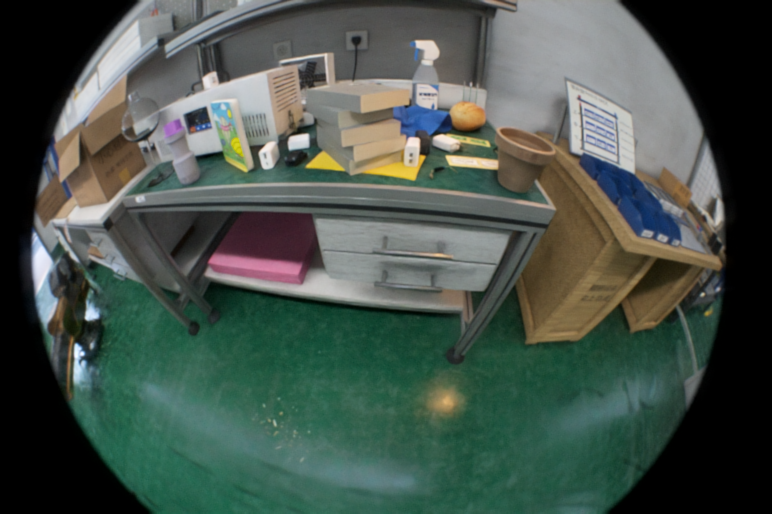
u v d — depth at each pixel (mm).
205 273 950
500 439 661
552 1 395
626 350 792
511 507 436
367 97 332
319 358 929
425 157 488
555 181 811
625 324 902
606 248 497
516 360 886
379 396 823
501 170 392
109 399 551
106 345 776
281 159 501
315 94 401
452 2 494
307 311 1084
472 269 532
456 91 755
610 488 295
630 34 292
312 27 668
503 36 601
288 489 537
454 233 466
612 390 671
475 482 552
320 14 624
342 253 547
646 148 676
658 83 375
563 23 455
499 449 632
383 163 452
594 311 741
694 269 444
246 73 809
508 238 454
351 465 631
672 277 575
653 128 574
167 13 390
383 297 880
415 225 465
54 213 688
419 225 463
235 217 1298
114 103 420
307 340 984
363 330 1022
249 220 1107
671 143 551
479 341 966
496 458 608
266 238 1014
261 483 536
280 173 453
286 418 744
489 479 550
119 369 707
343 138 375
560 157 685
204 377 813
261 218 1114
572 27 450
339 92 354
